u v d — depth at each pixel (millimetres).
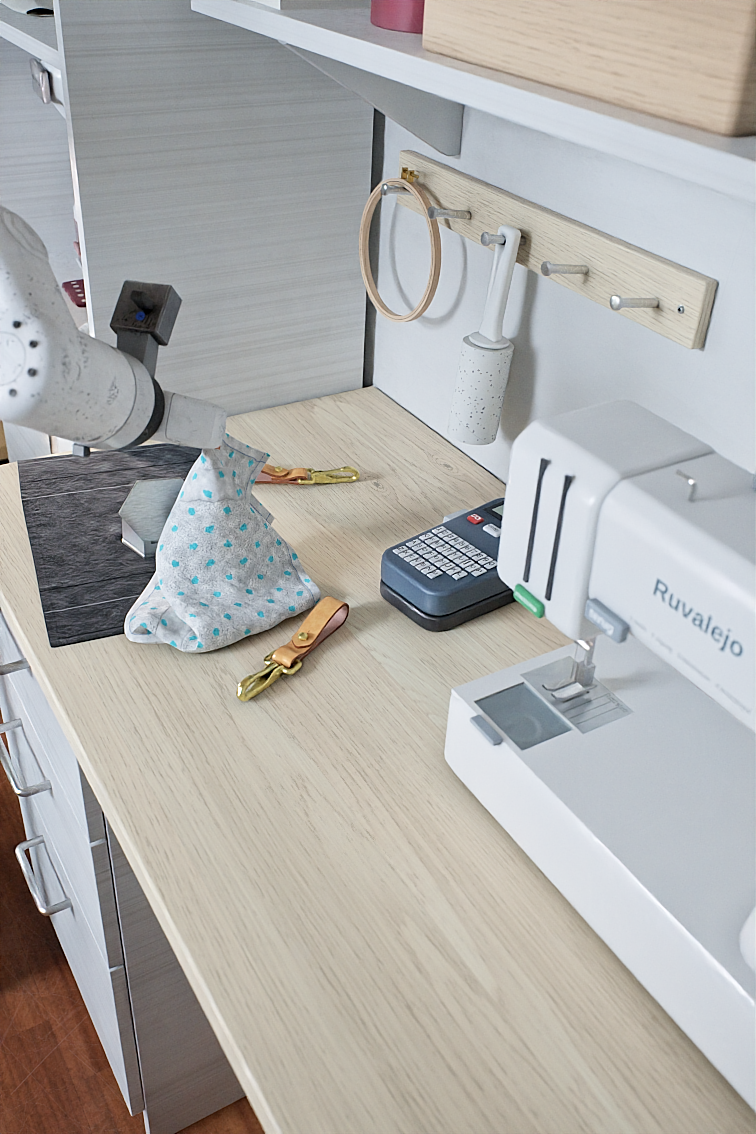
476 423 1131
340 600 987
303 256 1285
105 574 1039
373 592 1036
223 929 710
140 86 1089
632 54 616
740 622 571
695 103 587
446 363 1274
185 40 1089
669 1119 616
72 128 1075
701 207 885
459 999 674
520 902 739
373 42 802
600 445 676
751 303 866
